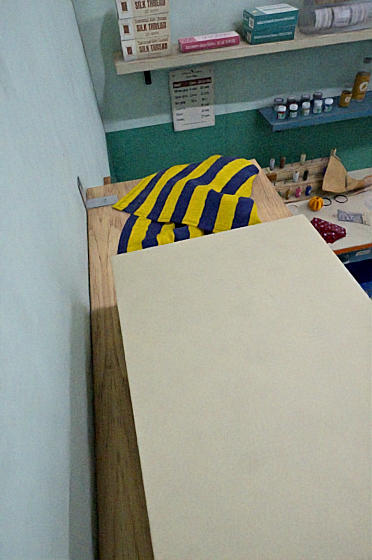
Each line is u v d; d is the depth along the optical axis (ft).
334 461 0.666
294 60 4.822
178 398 0.767
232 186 1.760
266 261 1.028
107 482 0.954
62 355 0.911
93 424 1.080
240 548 0.587
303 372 0.790
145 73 4.522
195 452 0.692
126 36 3.847
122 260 1.068
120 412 1.081
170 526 0.614
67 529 0.711
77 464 0.854
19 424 0.596
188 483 0.656
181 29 4.269
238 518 0.615
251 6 4.253
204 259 1.049
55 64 1.790
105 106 4.725
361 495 0.626
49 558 0.606
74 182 1.629
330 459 0.668
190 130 5.230
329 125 5.680
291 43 4.079
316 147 5.934
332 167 5.869
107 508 0.914
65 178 1.434
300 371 0.792
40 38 1.524
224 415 0.736
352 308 0.898
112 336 1.270
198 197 1.614
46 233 0.994
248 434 0.708
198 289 0.972
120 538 0.869
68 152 1.634
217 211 1.572
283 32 4.102
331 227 5.306
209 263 1.037
